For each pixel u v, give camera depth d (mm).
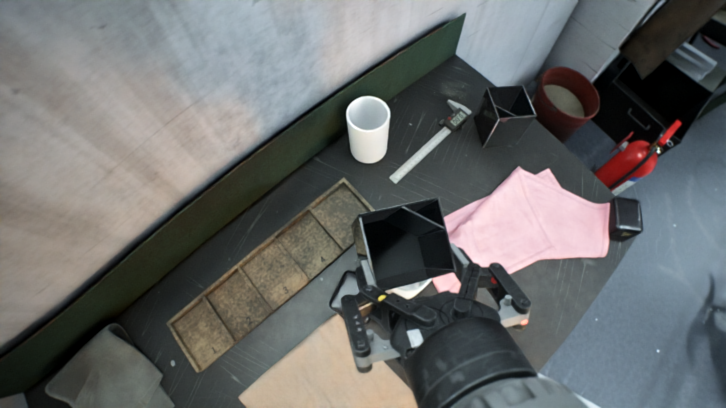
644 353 1218
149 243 479
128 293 522
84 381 475
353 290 509
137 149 375
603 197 625
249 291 556
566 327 536
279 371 509
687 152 1589
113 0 241
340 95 570
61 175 316
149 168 411
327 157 656
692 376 1179
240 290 556
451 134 675
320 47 482
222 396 498
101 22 247
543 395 140
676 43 1086
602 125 1609
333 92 592
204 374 511
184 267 577
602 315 1285
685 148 1598
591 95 1390
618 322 1271
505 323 242
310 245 585
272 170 592
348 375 511
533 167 649
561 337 530
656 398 1152
